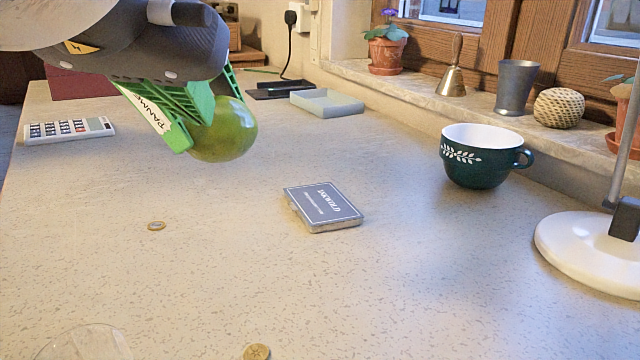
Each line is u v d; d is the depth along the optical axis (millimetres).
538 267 519
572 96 722
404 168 778
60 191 668
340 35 1298
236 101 375
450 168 697
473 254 540
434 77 1122
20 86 3785
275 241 555
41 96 1155
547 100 734
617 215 516
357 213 597
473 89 1009
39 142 834
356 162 798
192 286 473
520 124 771
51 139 842
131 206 630
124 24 194
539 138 722
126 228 576
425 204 656
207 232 571
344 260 522
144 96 288
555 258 514
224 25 232
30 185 684
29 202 634
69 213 608
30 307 439
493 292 475
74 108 1064
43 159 777
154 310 438
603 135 725
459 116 867
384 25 1099
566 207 658
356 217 587
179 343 400
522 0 877
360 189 697
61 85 1112
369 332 417
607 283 473
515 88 793
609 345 411
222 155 367
